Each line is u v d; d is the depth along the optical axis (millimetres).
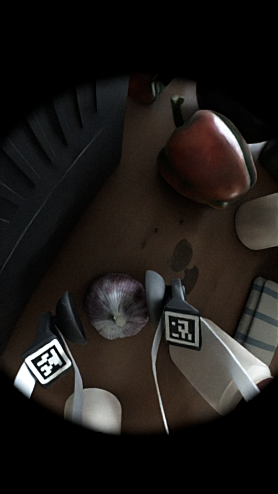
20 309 128
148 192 168
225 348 59
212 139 102
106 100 71
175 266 168
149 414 158
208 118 100
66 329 94
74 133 68
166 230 169
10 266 81
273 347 164
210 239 177
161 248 168
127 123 167
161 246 168
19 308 123
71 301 126
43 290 147
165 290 108
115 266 159
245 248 185
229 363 57
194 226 175
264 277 189
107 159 124
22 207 67
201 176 121
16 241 76
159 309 100
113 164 143
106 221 159
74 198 110
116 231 160
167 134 175
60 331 101
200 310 172
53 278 149
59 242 132
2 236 64
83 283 153
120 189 163
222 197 128
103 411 124
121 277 132
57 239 124
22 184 59
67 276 151
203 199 143
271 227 140
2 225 59
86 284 154
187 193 145
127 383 156
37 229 88
